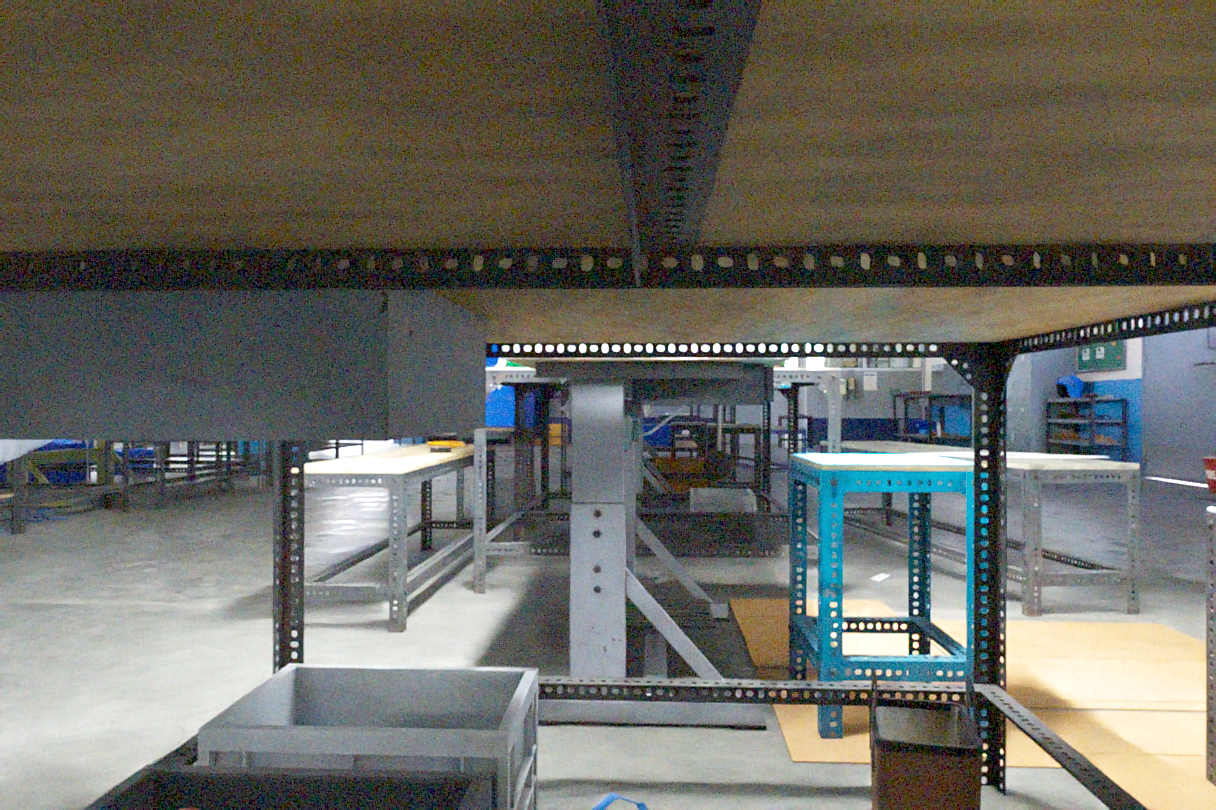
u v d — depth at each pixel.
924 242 0.612
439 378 0.910
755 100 0.329
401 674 1.465
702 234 0.586
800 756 1.677
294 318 0.736
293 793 1.046
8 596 3.079
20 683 2.118
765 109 0.339
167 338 0.742
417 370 0.825
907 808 1.280
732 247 0.634
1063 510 5.720
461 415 1.014
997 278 0.624
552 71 0.301
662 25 0.259
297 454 1.623
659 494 4.998
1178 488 7.295
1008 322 1.189
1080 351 9.632
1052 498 6.471
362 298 0.733
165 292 0.742
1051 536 4.568
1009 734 1.792
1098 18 0.259
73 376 0.746
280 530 1.614
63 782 1.563
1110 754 1.690
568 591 3.184
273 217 0.536
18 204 0.503
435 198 0.486
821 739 1.763
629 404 2.766
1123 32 0.269
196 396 0.741
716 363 1.830
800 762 1.657
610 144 0.385
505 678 1.456
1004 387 1.517
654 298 0.934
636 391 1.899
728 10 0.249
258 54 0.287
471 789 1.003
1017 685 2.108
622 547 1.843
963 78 0.306
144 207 0.510
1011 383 10.316
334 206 0.506
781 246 0.632
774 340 1.523
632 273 0.638
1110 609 2.921
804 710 1.931
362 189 0.466
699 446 9.872
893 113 0.343
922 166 0.419
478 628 2.652
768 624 2.692
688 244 0.609
